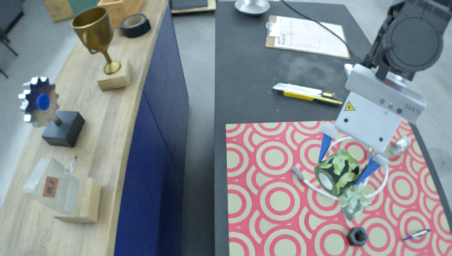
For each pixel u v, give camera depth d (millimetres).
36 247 488
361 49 866
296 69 800
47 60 2375
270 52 851
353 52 843
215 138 657
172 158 1236
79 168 613
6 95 2103
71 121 642
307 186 573
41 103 543
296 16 992
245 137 655
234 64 818
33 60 2405
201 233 1377
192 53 2271
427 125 1749
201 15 2662
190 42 2371
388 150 617
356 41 895
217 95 742
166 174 1104
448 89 1985
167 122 1167
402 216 512
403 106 225
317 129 663
